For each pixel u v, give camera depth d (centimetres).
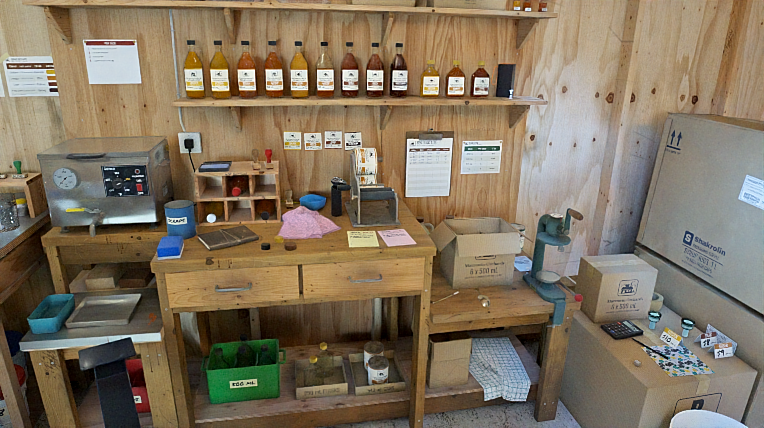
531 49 222.5
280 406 201.1
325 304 255.9
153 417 177.9
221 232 176.4
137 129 201.8
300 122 213.6
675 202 221.2
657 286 232.5
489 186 240.7
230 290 161.5
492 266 202.6
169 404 177.4
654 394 171.4
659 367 181.2
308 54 205.2
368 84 200.6
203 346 229.5
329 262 168.1
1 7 186.7
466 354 209.6
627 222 275.6
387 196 191.5
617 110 246.3
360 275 173.1
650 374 177.2
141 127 201.9
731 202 192.3
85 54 189.0
